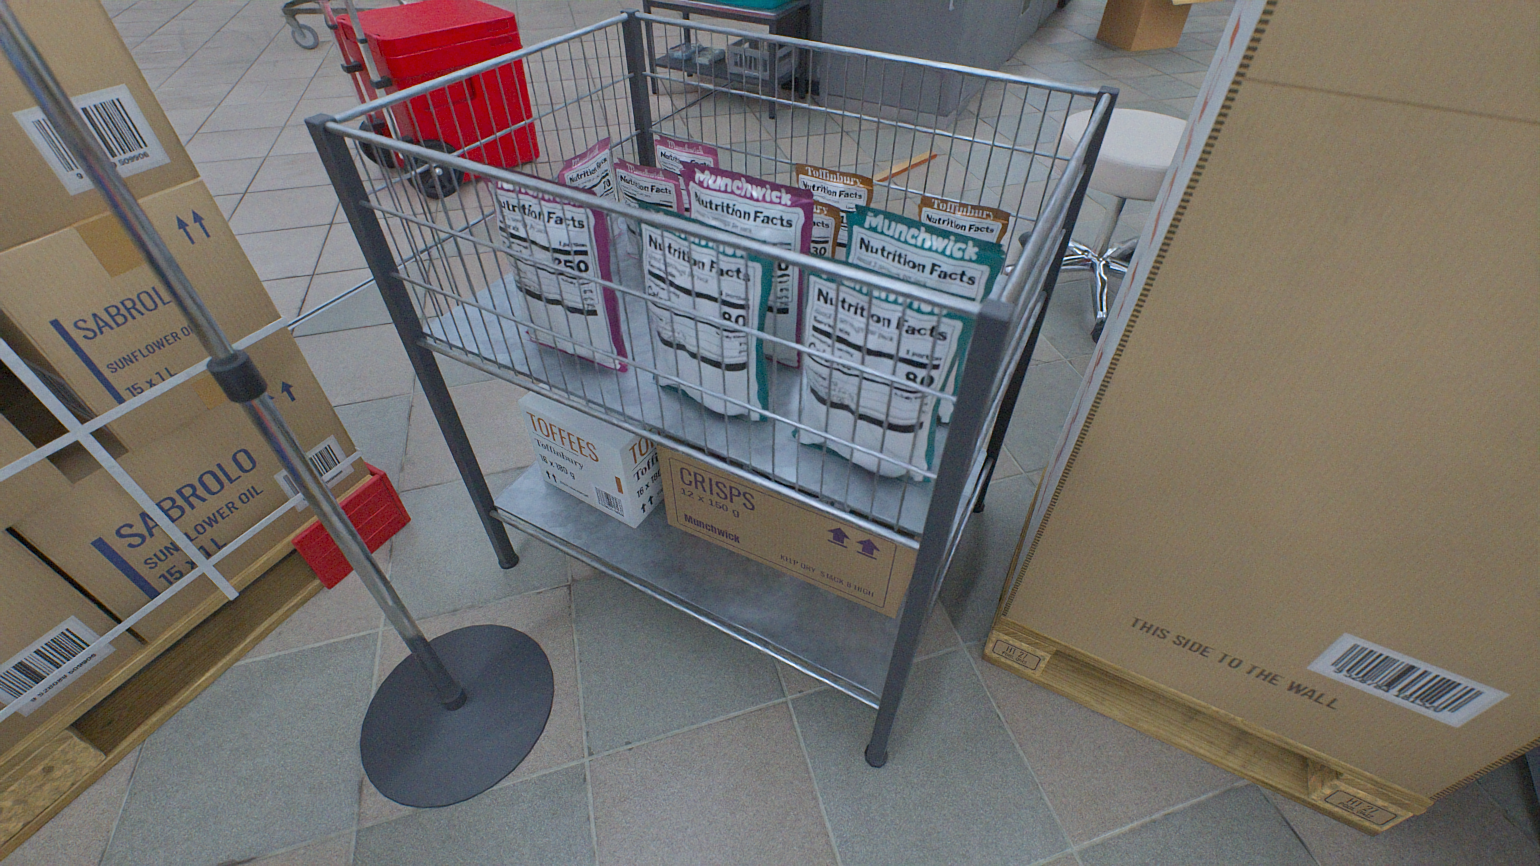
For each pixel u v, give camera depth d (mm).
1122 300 940
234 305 1006
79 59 785
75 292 842
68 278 832
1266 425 729
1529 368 591
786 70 3141
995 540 1415
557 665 1198
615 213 643
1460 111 516
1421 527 717
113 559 981
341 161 803
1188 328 707
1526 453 631
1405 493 704
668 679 1184
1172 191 764
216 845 990
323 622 1251
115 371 903
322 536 1243
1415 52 509
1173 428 782
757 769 1079
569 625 1255
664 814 1030
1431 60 507
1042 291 1102
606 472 1133
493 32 2364
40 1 743
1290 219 608
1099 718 1149
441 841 999
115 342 893
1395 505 716
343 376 1755
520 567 1345
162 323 932
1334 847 1015
